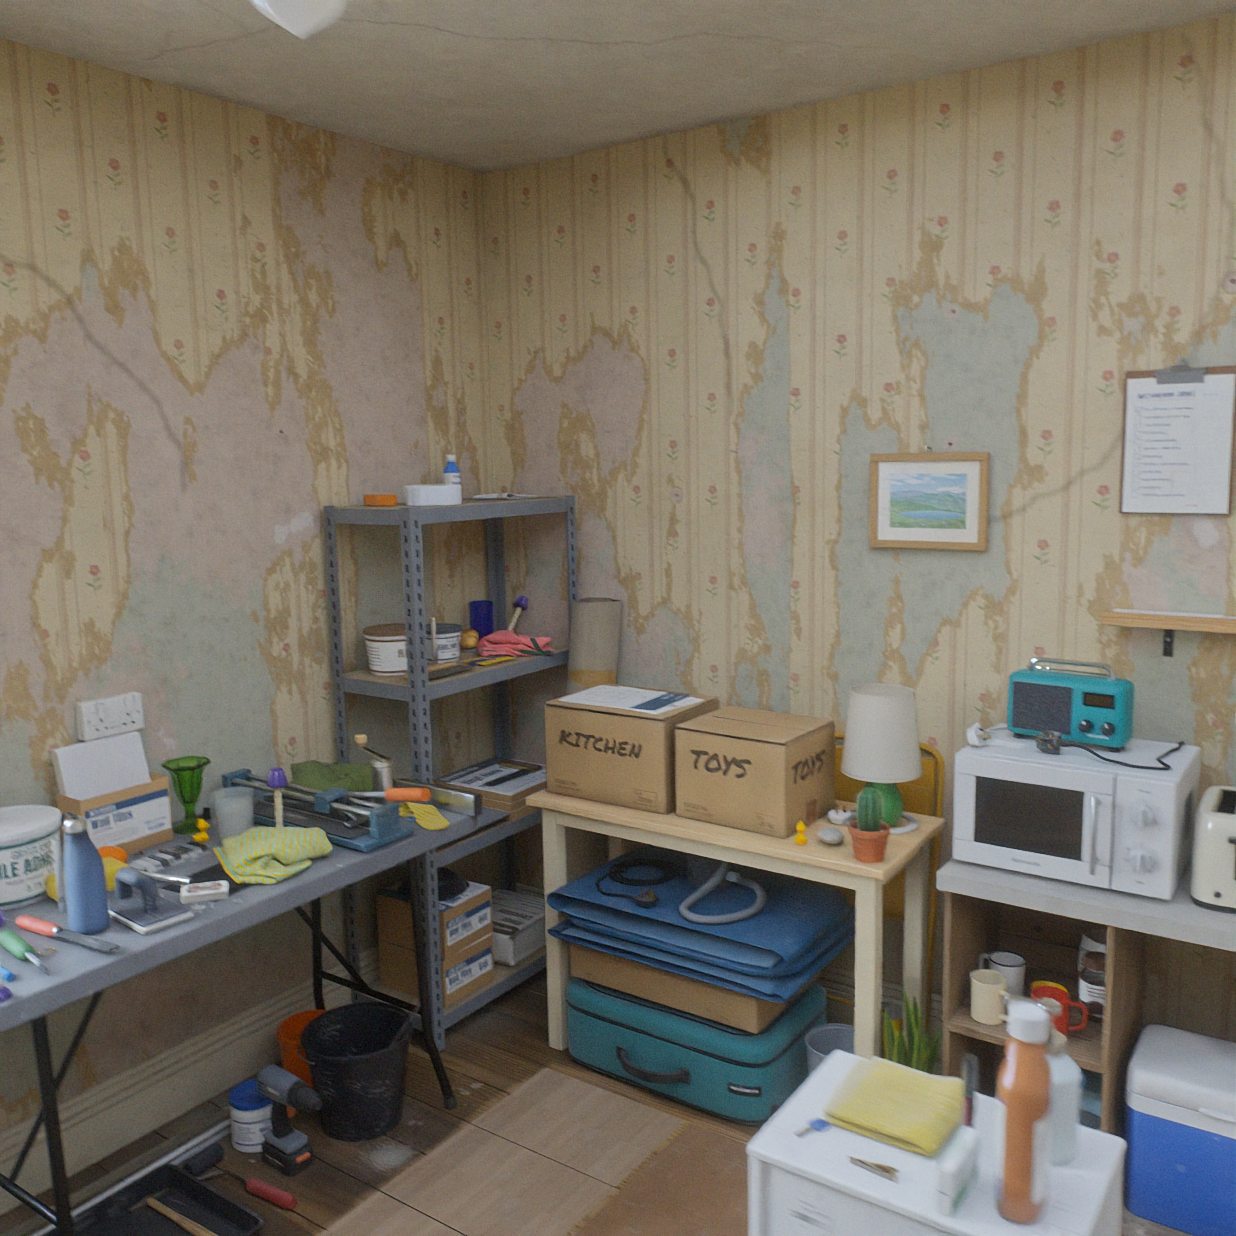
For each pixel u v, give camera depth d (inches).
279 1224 95.91
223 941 115.78
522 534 144.16
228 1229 95.18
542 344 138.40
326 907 126.96
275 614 118.54
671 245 126.10
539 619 144.33
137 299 103.45
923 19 92.56
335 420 123.52
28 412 95.92
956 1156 49.35
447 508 118.41
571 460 138.09
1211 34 93.70
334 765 118.76
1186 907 89.60
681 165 124.08
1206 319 96.56
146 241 103.81
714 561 128.09
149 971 108.94
